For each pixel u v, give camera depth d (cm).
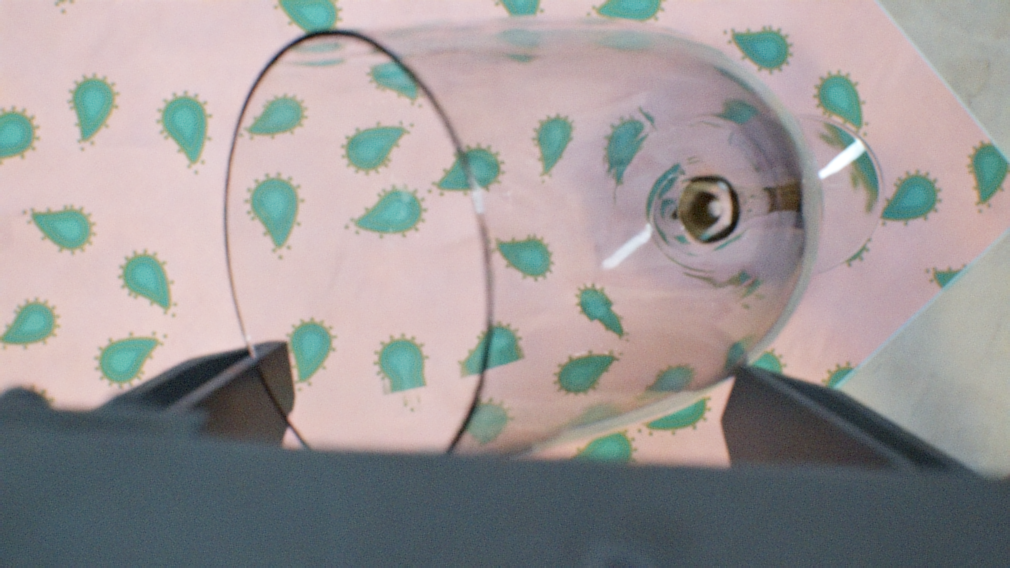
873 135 47.6
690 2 47.1
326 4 46.2
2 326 45.6
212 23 45.9
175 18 45.9
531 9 46.7
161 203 45.9
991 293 48.2
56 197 45.7
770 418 9.0
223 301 46.1
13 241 45.6
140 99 45.8
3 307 45.6
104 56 45.7
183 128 45.9
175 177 46.0
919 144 47.8
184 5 45.9
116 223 45.8
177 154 45.9
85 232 45.8
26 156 45.6
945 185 47.9
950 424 48.1
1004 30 48.0
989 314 48.2
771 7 47.3
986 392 48.2
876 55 47.6
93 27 45.7
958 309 48.1
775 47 47.3
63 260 45.7
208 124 46.0
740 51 47.3
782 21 47.3
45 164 45.6
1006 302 48.2
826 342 47.7
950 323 48.1
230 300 46.2
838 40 47.5
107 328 45.9
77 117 45.7
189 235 46.0
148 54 45.8
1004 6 48.0
